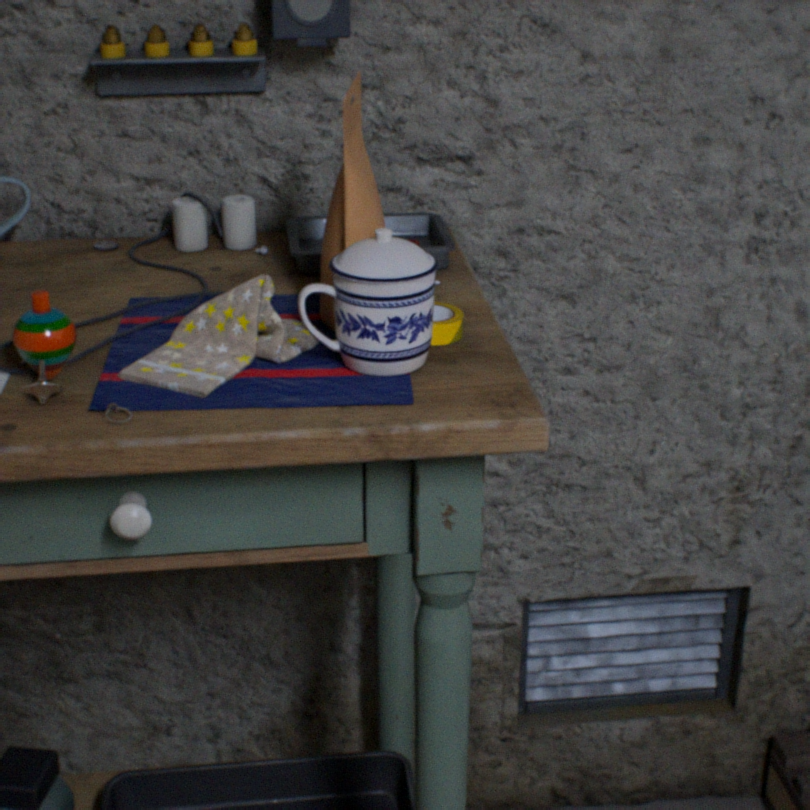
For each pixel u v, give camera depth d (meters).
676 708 1.834
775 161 1.510
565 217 1.504
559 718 1.815
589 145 1.480
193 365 1.109
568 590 1.713
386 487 1.113
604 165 1.489
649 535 1.690
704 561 1.722
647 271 1.545
